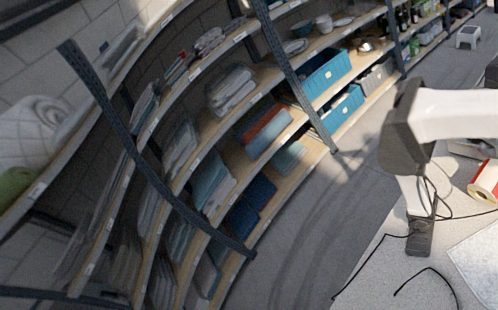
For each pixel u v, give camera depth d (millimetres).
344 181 1766
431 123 293
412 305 492
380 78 2401
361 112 2178
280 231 1423
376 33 2495
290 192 1561
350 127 2190
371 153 1965
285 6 1114
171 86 557
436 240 616
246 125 1344
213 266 926
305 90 1554
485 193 636
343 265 1306
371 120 2250
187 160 744
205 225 826
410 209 503
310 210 1572
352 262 1327
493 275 542
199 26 848
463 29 3151
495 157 677
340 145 2031
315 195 1666
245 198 1455
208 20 909
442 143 859
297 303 1074
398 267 560
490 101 284
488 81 993
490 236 617
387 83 2455
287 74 1313
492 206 686
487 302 491
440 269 559
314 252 1347
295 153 1699
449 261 575
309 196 1656
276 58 1195
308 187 1714
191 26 772
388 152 316
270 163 1664
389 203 1642
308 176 1790
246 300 973
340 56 1774
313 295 1136
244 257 1137
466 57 3033
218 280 905
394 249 595
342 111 1981
